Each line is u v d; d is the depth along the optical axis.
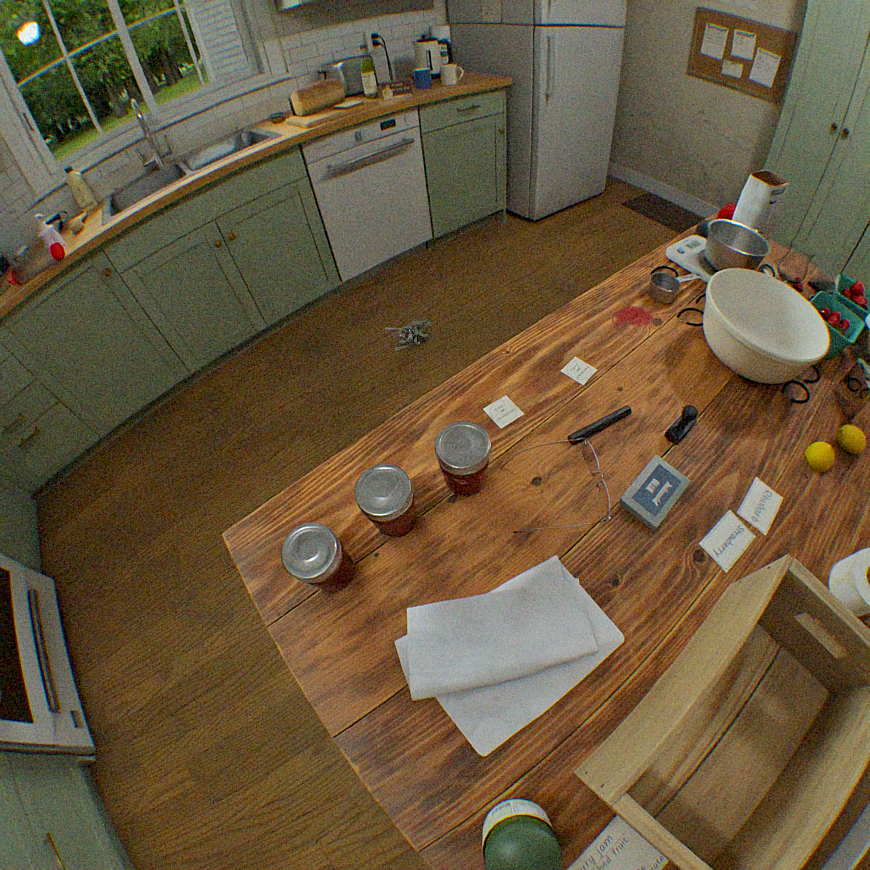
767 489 0.561
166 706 1.059
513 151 2.125
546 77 1.656
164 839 0.790
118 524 1.467
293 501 0.631
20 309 1.053
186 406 1.805
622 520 0.566
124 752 0.952
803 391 0.660
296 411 1.716
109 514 1.497
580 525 0.540
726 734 0.375
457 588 0.536
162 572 1.339
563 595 0.511
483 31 1.660
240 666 1.143
